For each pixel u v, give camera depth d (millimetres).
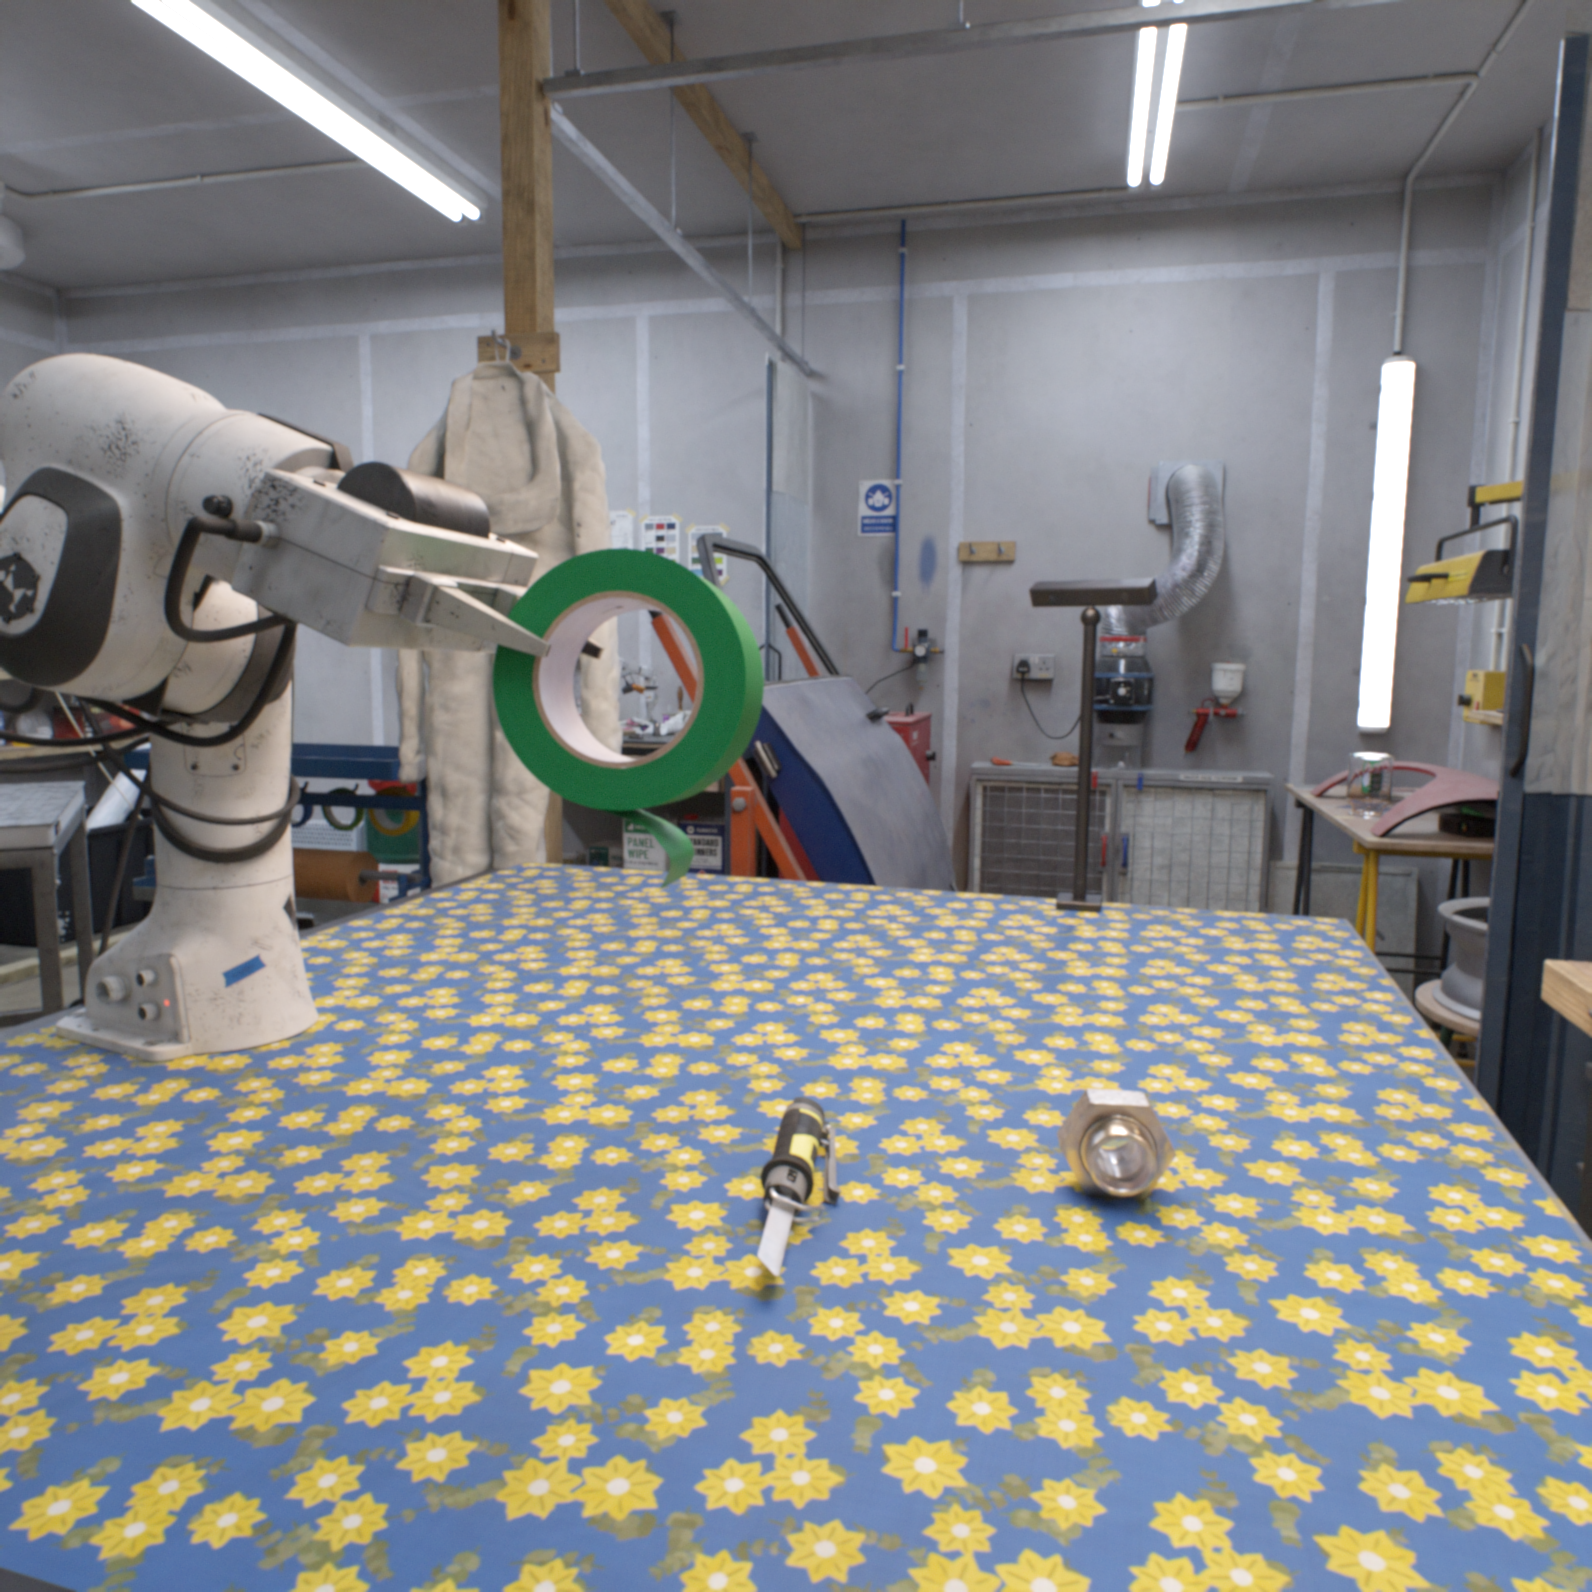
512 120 2074
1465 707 3552
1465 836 2701
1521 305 3376
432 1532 457
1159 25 1832
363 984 1193
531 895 1625
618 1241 682
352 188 3838
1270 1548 453
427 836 2584
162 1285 631
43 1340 581
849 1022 1086
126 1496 475
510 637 537
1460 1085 942
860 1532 460
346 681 4841
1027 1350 580
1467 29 2797
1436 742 3842
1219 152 3499
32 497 575
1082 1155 741
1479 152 3482
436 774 2122
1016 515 4092
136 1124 842
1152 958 1323
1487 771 3556
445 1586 431
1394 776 3885
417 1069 956
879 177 3708
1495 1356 579
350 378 4674
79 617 576
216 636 571
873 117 3290
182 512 572
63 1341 580
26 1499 473
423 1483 484
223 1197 732
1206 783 3861
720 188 3809
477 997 1153
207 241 4358
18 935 4455
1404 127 3321
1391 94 3126
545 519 1995
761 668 575
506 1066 964
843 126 3348
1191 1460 502
